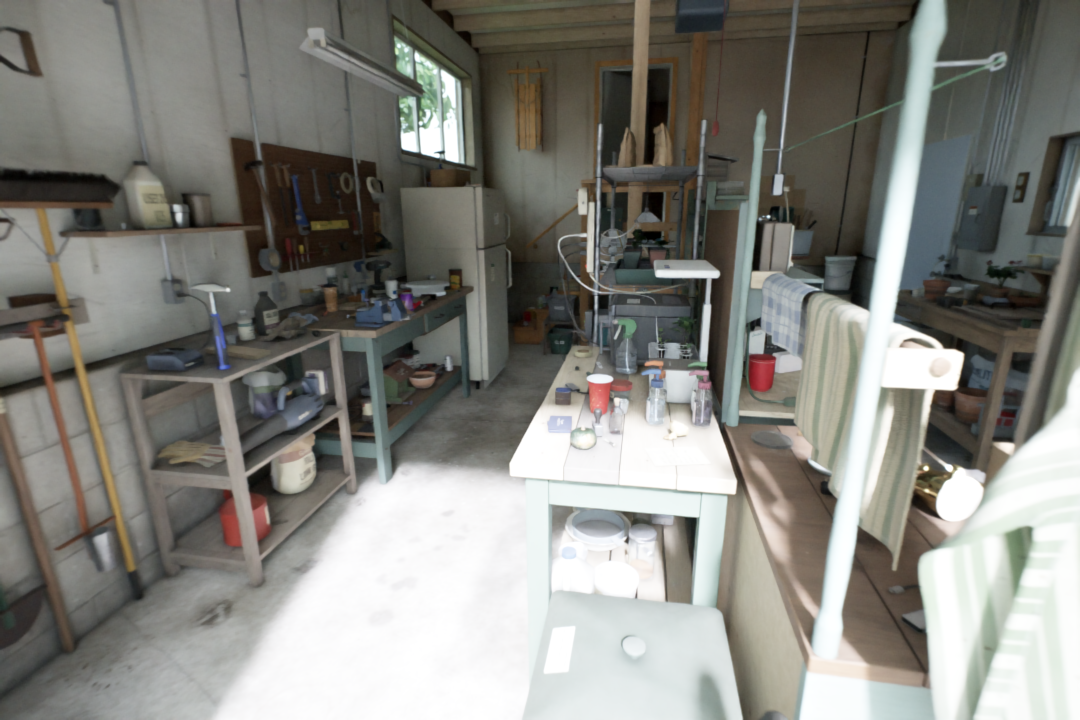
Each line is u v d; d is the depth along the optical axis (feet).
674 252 21.859
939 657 2.006
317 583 7.296
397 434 10.595
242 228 8.236
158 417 7.304
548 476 4.338
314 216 10.976
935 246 15.514
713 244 6.672
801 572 3.130
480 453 11.166
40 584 5.927
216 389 6.468
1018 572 1.857
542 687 3.422
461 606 6.854
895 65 18.645
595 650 3.639
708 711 3.215
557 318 18.478
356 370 12.399
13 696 5.620
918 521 3.631
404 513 8.970
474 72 20.818
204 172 8.292
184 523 7.806
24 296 5.809
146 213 6.861
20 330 5.423
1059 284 1.912
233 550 7.371
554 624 3.946
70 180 5.773
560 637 3.797
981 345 9.684
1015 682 1.929
